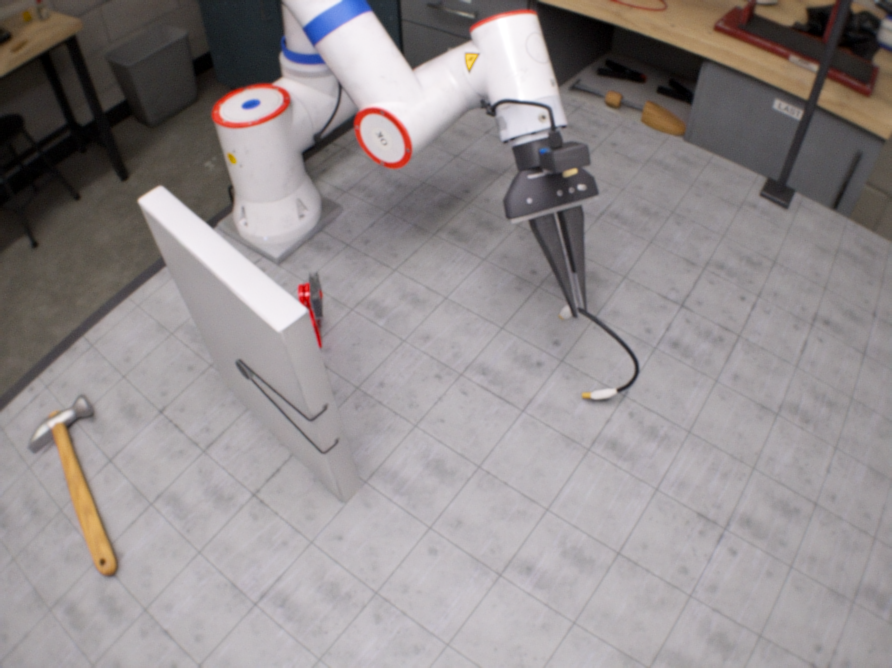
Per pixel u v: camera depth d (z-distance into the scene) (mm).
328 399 575
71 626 614
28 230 2149
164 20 2639
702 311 898
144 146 2594
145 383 830
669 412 794
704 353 851
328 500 726
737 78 1291
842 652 585
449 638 626
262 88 878
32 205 2382
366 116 675
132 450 764
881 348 851
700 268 953
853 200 1283
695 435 772
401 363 847
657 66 1962
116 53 2487
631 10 1348
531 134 673
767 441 762
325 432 603
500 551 686
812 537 677
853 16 1318
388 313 901
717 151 1457
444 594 657
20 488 722
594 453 760
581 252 733
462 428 785
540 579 665
